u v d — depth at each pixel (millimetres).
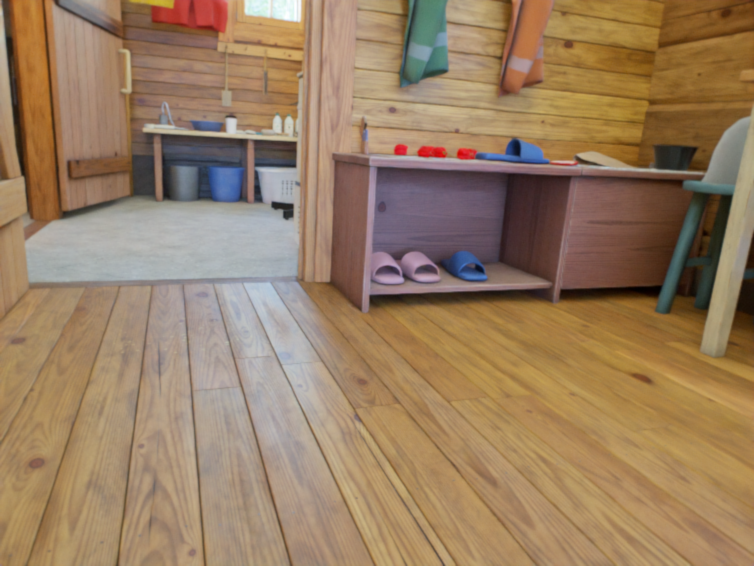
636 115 2284
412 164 1572
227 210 3765
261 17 4324
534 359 1368
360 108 1892
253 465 854
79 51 3017
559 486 848
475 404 1105
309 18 1808
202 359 1245
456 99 2001
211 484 802
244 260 2270
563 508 796
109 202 3807
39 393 1042
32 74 2763
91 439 899
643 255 1975
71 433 915
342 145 1885
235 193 4227
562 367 1327
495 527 747
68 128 2922
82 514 724
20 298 1601
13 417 953
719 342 1446
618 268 1951
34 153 2850
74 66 2965
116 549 667
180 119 4312
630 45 2190
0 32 1457
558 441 982
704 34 2035
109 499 756
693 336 1627
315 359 1284
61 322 1426
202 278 2027
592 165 2022
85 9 3026
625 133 2288
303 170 1923
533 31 1894
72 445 879
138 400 1040
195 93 4301
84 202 3148
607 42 2152
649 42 2216
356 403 1079
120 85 3622
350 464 873
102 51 3319
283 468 851
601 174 1801
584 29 2104
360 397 1105
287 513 749
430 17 1764
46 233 2584
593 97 2193
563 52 2099
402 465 878
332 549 688
